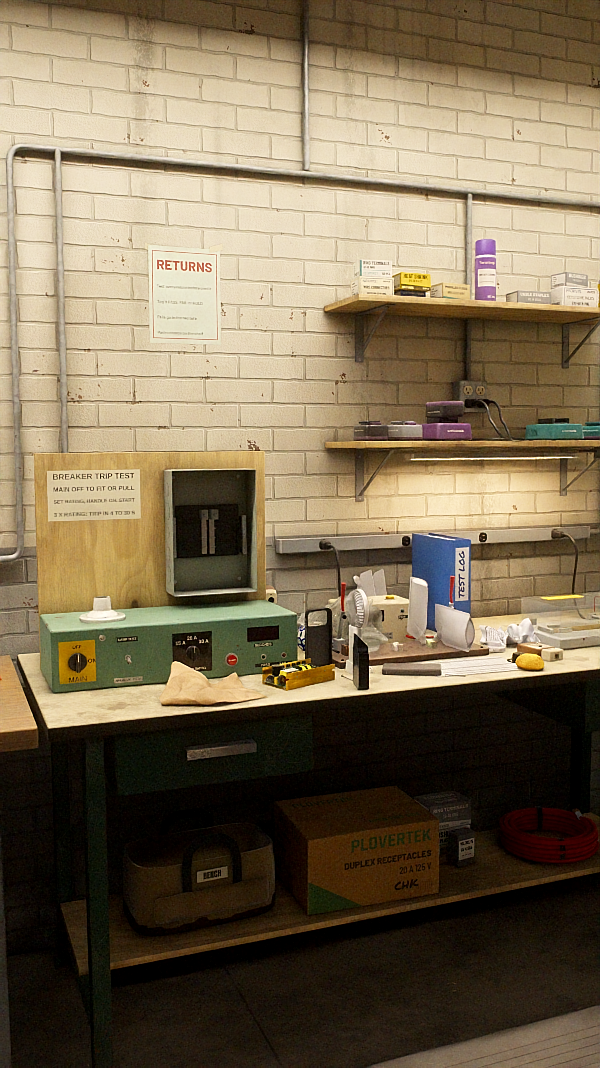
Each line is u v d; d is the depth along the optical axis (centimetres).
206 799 296.9
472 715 329.0
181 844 272.7
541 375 328.0
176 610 252.2
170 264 279.5
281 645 245.6
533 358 326.3
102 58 268.0
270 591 278.6
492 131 313.8
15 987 262.5
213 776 216.4
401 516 313.1
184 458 258.2
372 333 293.5
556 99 321.6
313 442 300.1
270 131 287.1
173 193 278.2
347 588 308.3
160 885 248.8
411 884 271.0
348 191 297.5
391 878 268.9
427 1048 234.6
